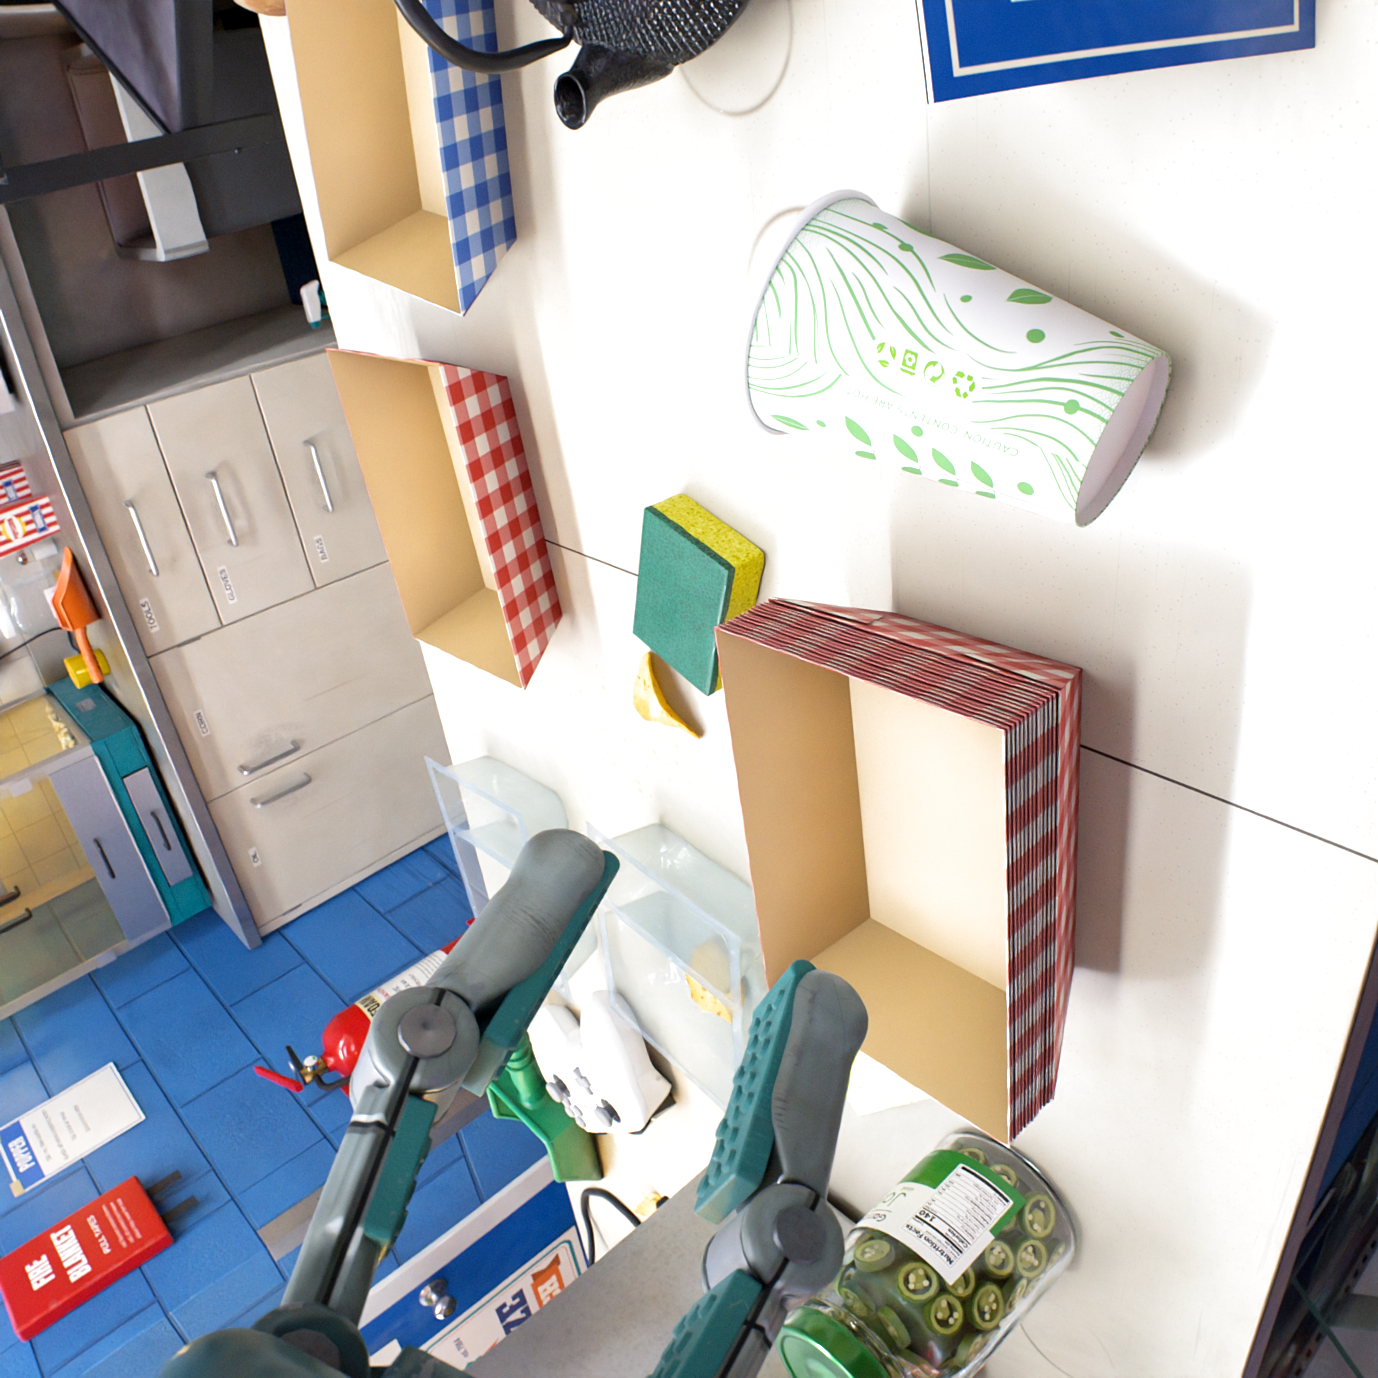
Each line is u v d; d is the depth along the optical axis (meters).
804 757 0.458
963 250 0.364
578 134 0.477
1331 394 0.298
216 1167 2.186
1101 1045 0.474
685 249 0.458
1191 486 0.340
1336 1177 1.695
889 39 0.350
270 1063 2.413
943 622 0.439
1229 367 0.316
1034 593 0.401
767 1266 0.129
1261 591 0.338
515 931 0.147
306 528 2.512
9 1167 2.212
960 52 0.231
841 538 0.461
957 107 0.344
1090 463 0.323
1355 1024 0.382
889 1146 0.640
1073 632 0.395
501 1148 2.371
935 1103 0.586
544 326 0.554
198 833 2.554
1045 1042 0.422
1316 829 0.357
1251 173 0.289
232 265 2.793
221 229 2.244
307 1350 0.105
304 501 2.489
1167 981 0.431
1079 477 0.306
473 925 0.148
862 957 0.497
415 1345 2.380
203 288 2.763
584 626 0.650
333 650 2.648
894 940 0.495
